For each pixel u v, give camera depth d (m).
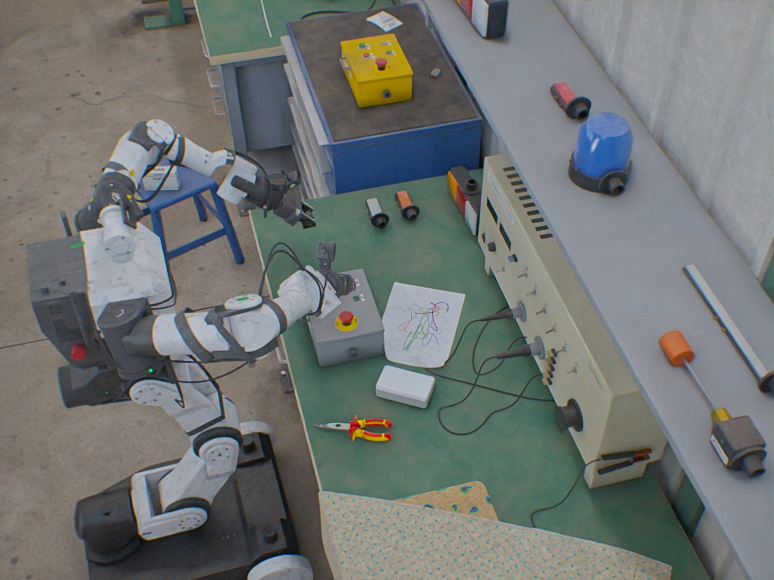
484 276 2.886
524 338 2.721
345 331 2.604
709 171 1.900
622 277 1.816
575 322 2.204
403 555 2.267
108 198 2.361
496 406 2.562
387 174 3.237
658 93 2.037
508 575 2.230
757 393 1.630
